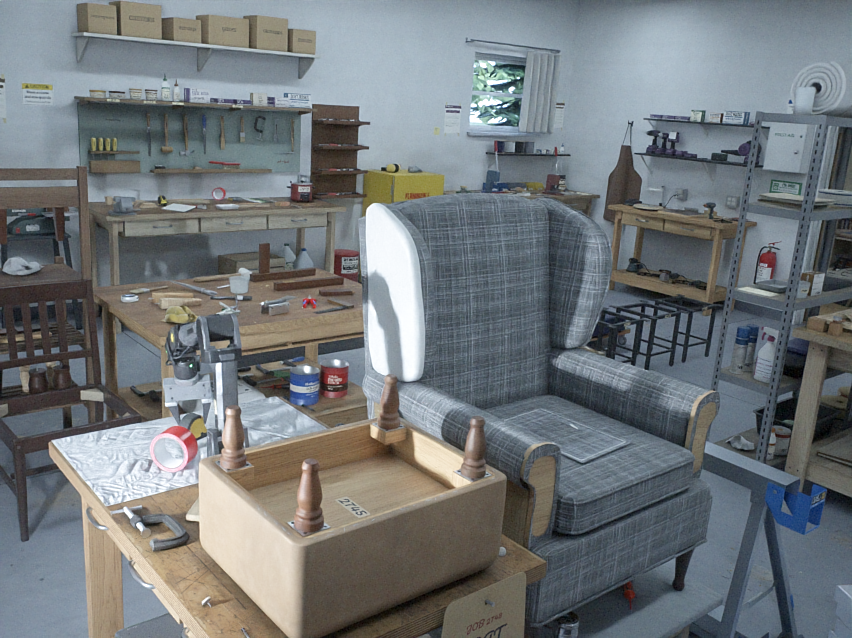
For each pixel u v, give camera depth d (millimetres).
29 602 2895
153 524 1811
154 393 4264
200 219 6206
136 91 6129
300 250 7055
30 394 3878
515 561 1759
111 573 2283
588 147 9213
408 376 2203
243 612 1528
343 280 4643
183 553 1707
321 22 7150
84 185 3655
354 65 7463
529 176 9247
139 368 5316
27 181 5967
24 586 2983
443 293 2339
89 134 6140
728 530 3726
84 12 5758
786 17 7332
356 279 7632
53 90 5927
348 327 4164
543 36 8861
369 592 1480
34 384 3848
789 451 4058
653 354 5906
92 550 2230
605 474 2071
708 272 8230
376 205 2242
